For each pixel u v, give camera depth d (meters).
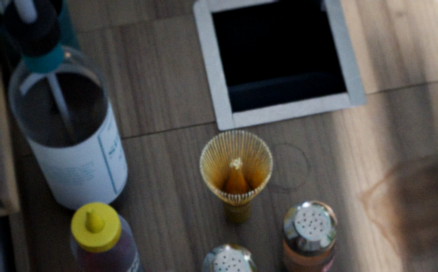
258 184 0.930
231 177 0.916
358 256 0.978
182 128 1.024
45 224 0.996
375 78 1.036
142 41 1.055
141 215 0.996
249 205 0.963
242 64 1.284
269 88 1.322
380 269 0.974
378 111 1.024
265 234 0.987
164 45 1.053
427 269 0.973
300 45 1.267
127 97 1.036
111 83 1.041
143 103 1.033
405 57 1.042
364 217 0.990
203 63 1.045
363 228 0.987
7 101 0.989
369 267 0.975
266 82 1.314
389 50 1.045
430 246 0.979
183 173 1.009
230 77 1.309
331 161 1.009
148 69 1.045
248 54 1.264
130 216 0.996
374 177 1.003
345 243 0.983
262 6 1.073
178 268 0.979
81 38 1.057
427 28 1.052
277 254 0.981
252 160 0.928
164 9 1.066
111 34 1.058
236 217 0.976
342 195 0.998
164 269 0.979
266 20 1.100
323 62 1.318
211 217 0.994
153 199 1.001
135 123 1.026
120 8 1.067
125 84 1.040
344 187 1.000
